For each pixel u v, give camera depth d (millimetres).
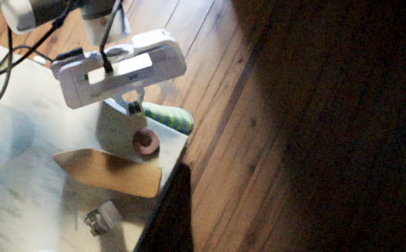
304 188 1558
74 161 612
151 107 696
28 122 668
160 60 571
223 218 1552
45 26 1590
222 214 1552
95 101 577
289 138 1567
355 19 1593
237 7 1594
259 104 1574
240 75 1580
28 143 666
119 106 657
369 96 1577
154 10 1593
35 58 940
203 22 1599
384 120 1572
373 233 1547
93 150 613
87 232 659
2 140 666
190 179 1559
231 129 1569
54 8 446
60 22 464
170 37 554
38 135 667
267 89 1577
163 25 1590
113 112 669
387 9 1597
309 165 1562
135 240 658
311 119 1571
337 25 1591
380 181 1559
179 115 828
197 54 1584
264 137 1568
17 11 413
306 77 1580
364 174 1560
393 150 1565
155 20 1591
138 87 585
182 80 1579
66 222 659
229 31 1589
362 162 1563
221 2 1595
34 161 665
